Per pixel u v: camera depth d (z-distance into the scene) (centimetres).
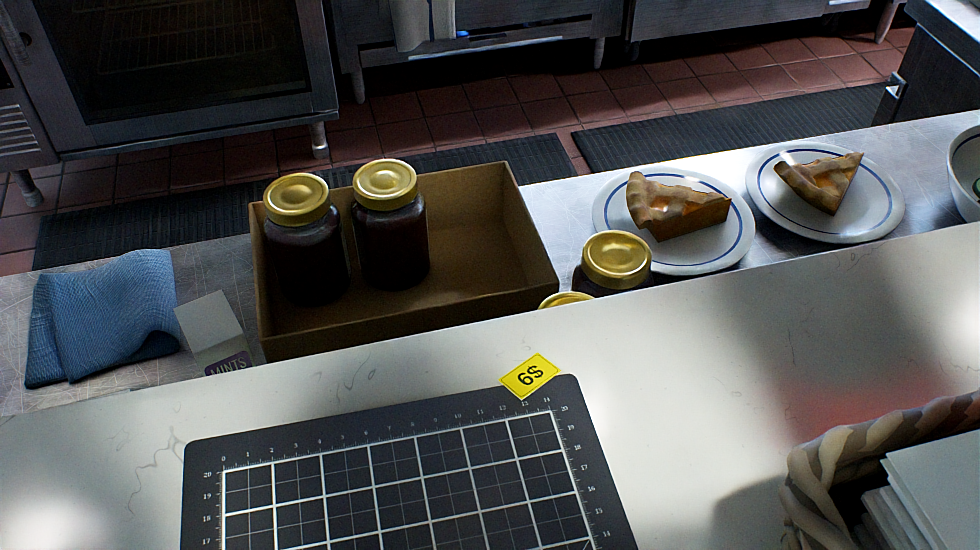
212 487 41.3
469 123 255.0
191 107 206.6
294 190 75.2
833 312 49.9
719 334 48.7
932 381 46.3
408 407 44.7
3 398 74.1
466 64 278.7
